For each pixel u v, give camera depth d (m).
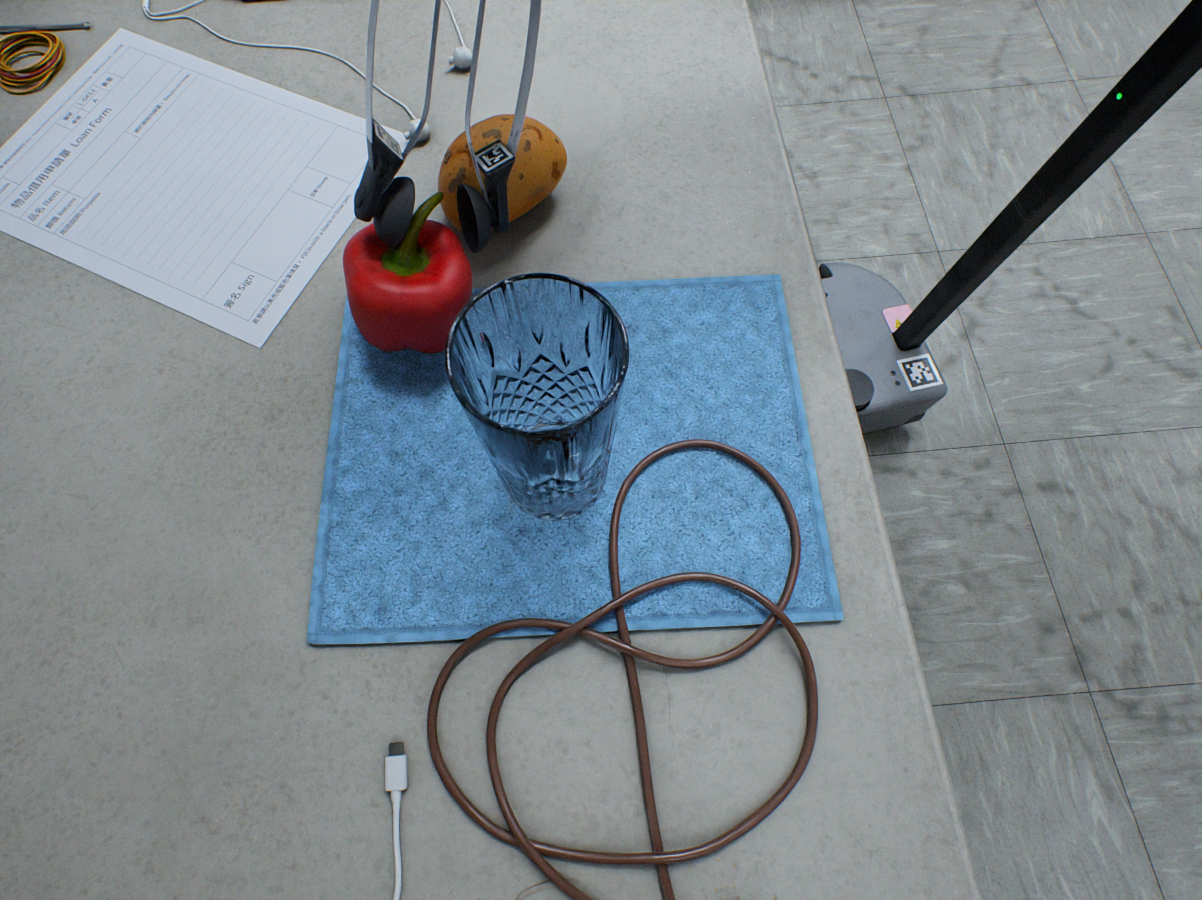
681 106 0.485
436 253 0.368
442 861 0.320
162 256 0.448
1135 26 1.511
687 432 0.391
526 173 0.407
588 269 0.436
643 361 0.408
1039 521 1.120
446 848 0.322
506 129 0.403
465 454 0.389
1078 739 1.003
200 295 0.436
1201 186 1.352
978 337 1.244
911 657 0.348
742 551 0.366
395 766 0.330
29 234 0.457
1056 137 1.406
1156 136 1.400
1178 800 0.973
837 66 1.493
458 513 0.377
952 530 1.118
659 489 0.379
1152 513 1.120
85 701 0.350
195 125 0.489
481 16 0.303
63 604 0.368
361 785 0.333
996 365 1.223
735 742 0.336
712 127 0.477
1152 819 0.965
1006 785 0.983
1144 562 1.092
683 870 0.317
